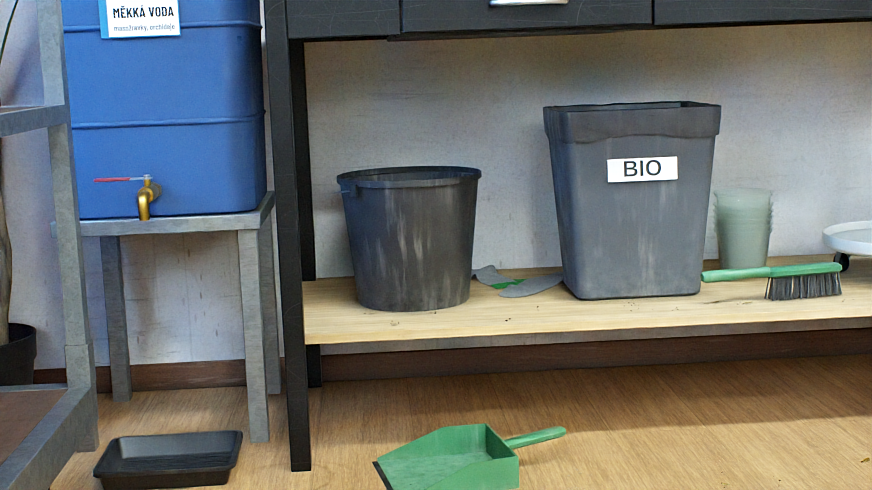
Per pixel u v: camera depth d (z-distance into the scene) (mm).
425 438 2098
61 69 1796
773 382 2490
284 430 2291
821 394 2393
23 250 2541
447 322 2100
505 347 2632
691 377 2551
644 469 2007
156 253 2559
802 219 2632
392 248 2168
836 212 2634
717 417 2271
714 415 2284
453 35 1974
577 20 1963
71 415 1748
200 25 2084
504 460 1927
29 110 1609
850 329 2673
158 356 2596
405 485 1969
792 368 2591
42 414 1740
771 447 2092
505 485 1935
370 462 2092
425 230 2158
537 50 2537
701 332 2660
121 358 2510
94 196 2129
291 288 2003
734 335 2659
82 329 1862
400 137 2550
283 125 1958
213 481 2001
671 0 1971
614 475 1984
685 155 2176
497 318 2116
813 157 2611
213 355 2603
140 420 2390
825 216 2634
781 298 2171
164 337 2590
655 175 2176
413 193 2136
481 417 2326
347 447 2177
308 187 2508
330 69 2518
